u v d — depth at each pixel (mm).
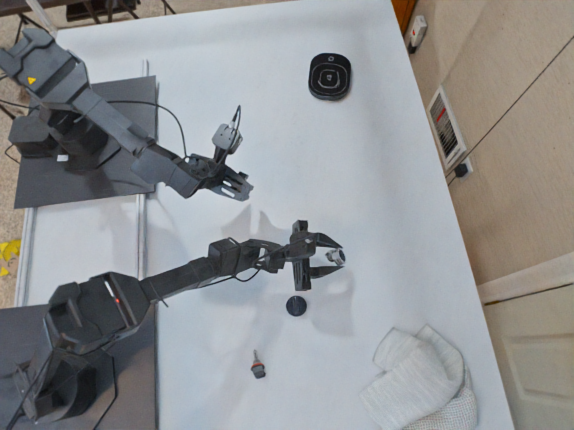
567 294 1077
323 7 1165
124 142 623
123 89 1046
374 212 926
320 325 838
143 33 1151
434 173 957
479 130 1408
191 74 1089
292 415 778
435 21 1606
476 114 1411
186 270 640
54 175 959
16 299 857
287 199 945
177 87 1074
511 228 1300
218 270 666
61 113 863
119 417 761
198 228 925
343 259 820
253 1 2415
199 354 825
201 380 806
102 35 1154
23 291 866
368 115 1023
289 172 970
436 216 918
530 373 1307
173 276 620
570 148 985
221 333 839
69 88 601
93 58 1123
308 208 935
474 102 1412
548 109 1043
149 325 823
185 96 1063
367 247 896
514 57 1148
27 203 934
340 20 1144
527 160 1165
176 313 857
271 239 910
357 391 790
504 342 1454
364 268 879
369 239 903
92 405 762
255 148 997
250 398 791
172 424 778
